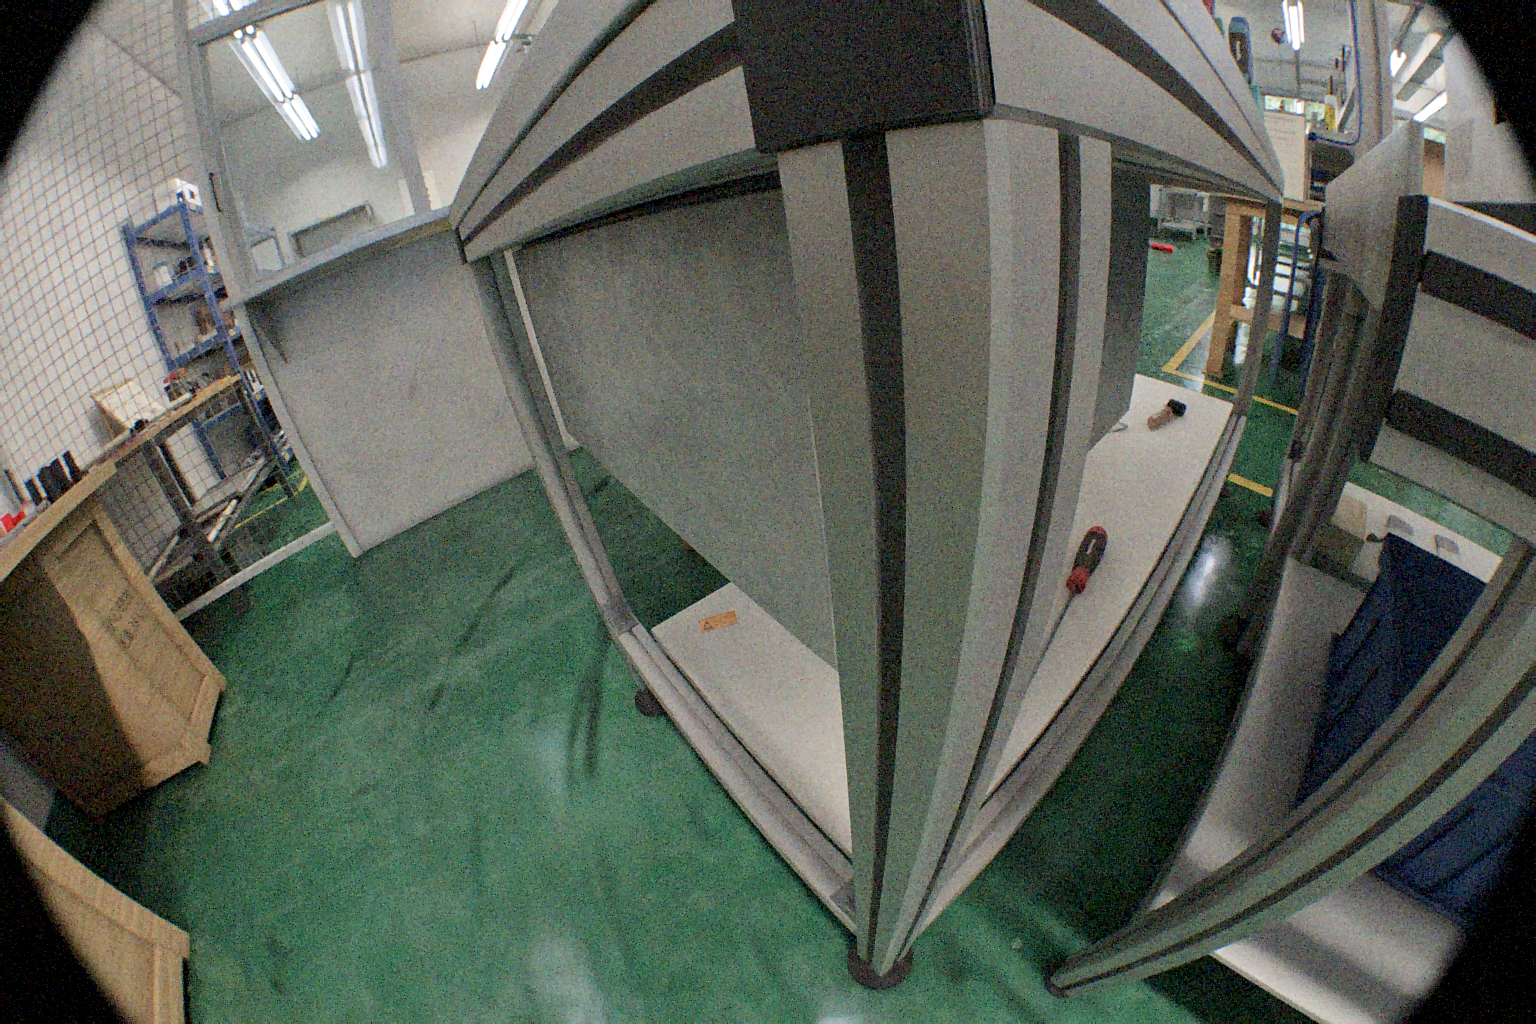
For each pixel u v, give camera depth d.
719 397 0.230
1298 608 0.456
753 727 0.519
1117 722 0.654
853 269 0.070
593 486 1.563
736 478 0.253
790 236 0.077
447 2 2.700
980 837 0.400
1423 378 0.065
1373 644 0.276
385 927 0.487
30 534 0.322
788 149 0.071
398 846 0.613
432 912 0.522
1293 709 0.357
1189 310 2.424
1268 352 1.785
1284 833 0.149
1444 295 0.052
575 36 0.092
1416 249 0.055
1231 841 0.284
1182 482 0.731
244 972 0.342
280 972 0.369
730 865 0.595
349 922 0.481
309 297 1.094
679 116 0.083
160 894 0.389
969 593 0.079
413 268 1.267
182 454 1.707
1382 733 0.106
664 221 0.201
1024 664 0.116
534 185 0.208
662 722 0.817
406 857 0.598
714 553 0.330
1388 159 0.076
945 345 0.063
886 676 0.127
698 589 1.095
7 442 0.476
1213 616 0.757
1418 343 0.063
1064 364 0.072
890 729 0.142
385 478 1.432
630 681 0.902
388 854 0.598
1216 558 0.872
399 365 1.348
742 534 0.278
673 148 0.090
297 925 0.451
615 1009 0.426
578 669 0.940
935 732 0.106
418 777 0.735
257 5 0.584
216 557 1.133
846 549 0.104
